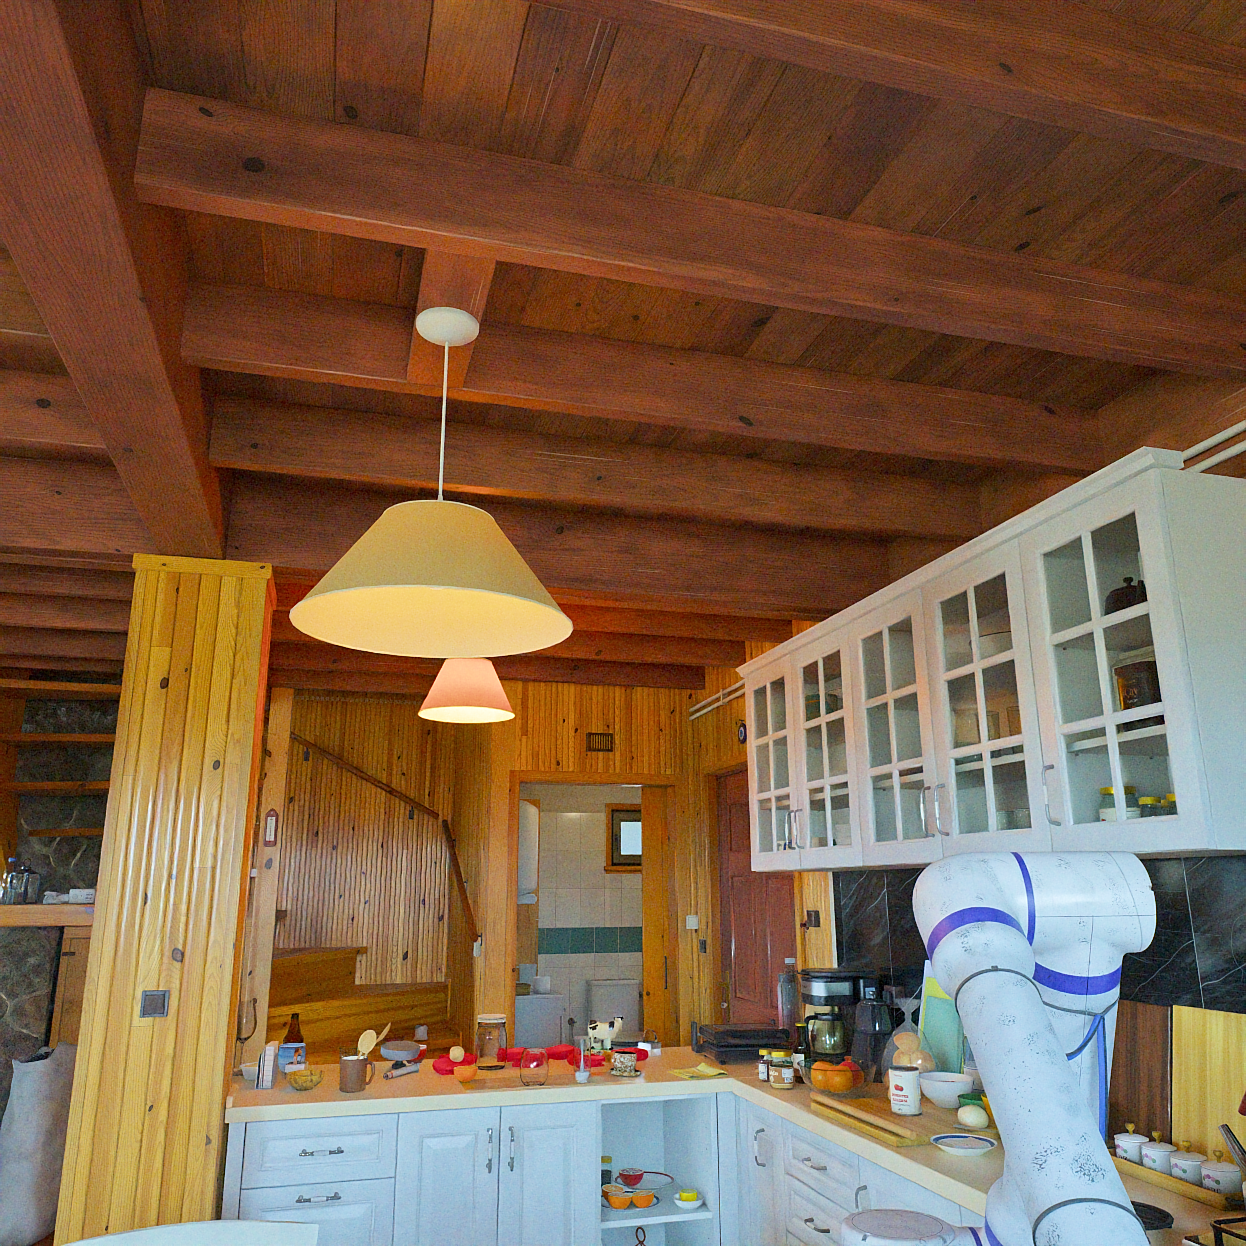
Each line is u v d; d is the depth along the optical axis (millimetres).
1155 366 2109
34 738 5219
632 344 2338
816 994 3416
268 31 1494
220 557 2970
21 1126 4418
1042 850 2284
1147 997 2396
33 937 5010
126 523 2973
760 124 1681
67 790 5430
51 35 1160
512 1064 3430
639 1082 3151
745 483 2946
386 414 2692
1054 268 2039
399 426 2693
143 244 1643
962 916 1146
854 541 3659
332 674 5435
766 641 4428
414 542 1646
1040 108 1410
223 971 2725
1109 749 2109
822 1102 2715
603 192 1781
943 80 1360
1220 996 2203
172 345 1952
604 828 8257
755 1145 2993
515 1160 2999
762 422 2385
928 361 2439
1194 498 2053
